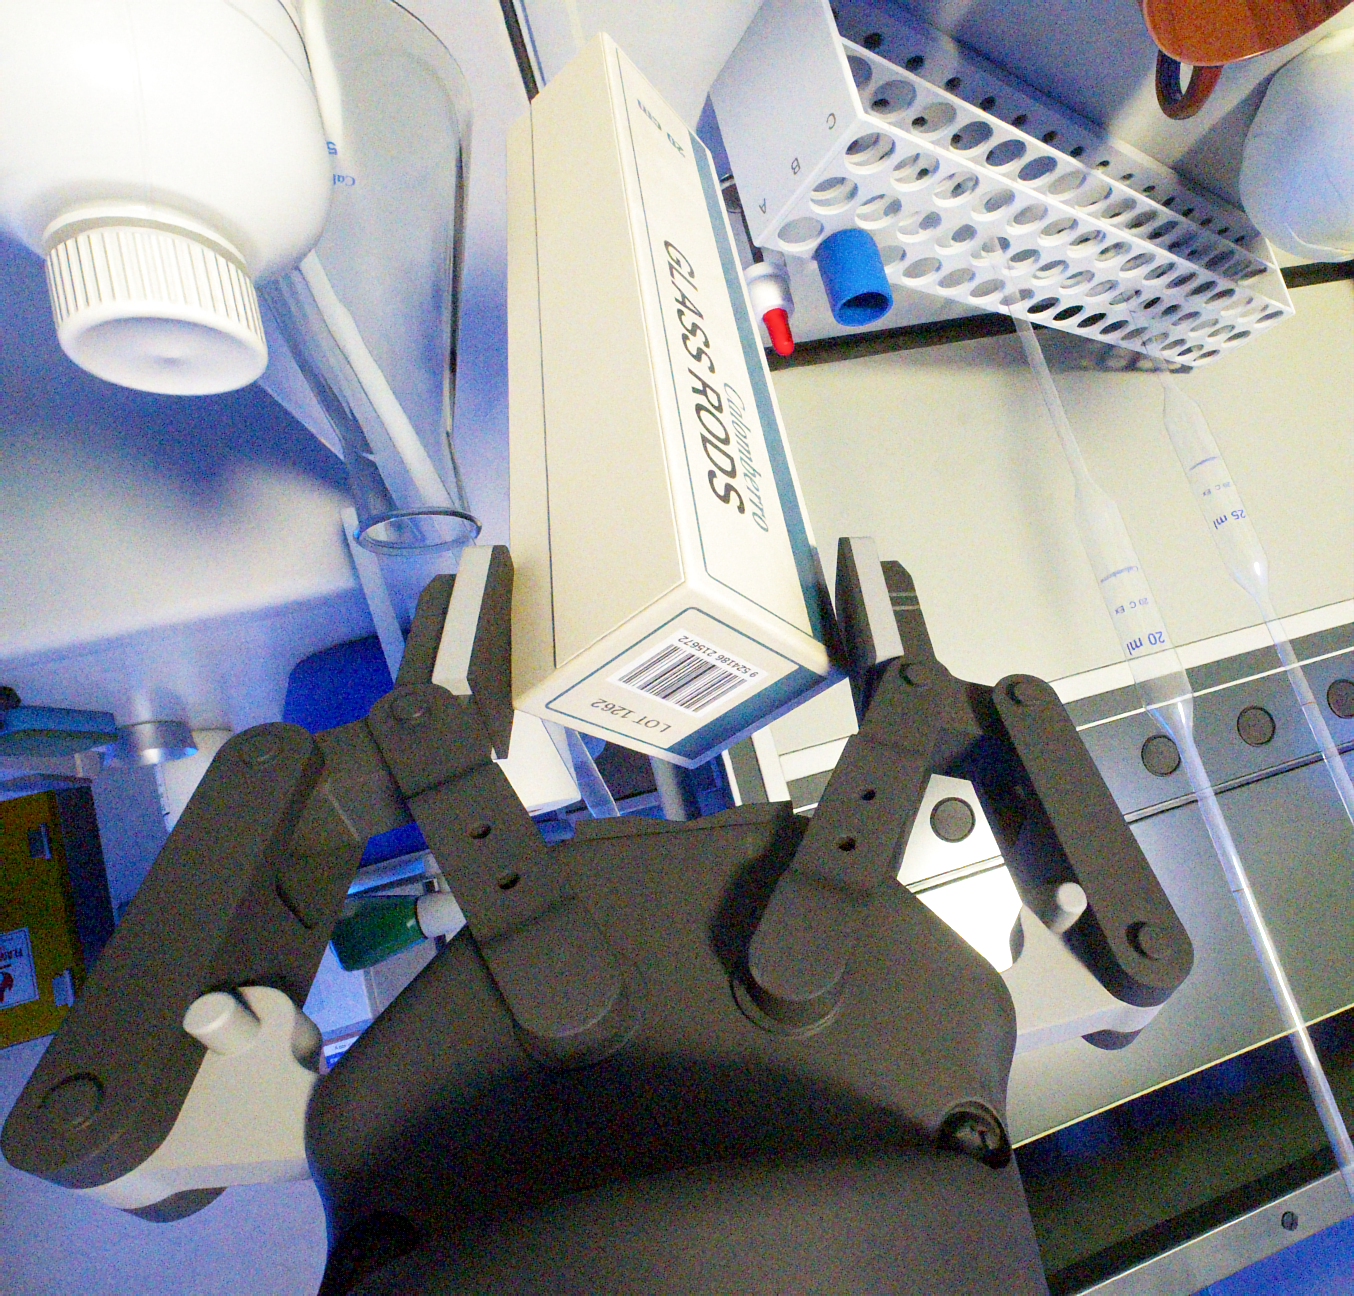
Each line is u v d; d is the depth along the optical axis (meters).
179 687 0.881
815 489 0.568
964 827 0.543
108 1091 0.091
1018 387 0.614
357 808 0.130
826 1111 0.100
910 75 0.338
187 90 0.170
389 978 2.759
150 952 0.101
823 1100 0.101
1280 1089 0.585
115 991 0.098
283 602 0.747
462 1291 0.067
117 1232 2.870
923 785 0.157
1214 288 0.514
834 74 0.310
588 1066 0.099
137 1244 2.875
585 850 0.119
